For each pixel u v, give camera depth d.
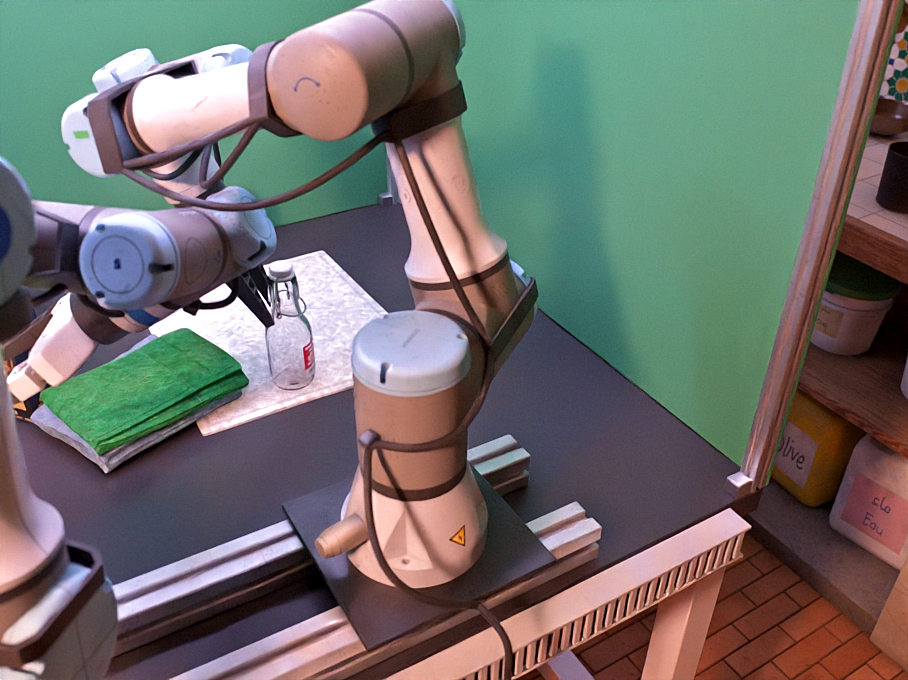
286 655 0.664
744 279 0.817
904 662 1.547
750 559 1.784
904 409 1.528
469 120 1.178
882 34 0.617
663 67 0.831
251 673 0.642
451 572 0.707
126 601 0.705
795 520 1.808
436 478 0.668
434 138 0.658
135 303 0.550
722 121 0.785
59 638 0.452
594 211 0.992
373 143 0.623
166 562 0.784
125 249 0.542
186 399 0.925
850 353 1.666
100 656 0.496
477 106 1.150
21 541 0.440
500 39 1.059
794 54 0.697
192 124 0.632
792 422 1.808
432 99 0.639
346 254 1.285
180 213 0.599
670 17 0.804
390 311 1.151
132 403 0.909
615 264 0.986
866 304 1.591
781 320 0.765
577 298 1.072
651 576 0.778
